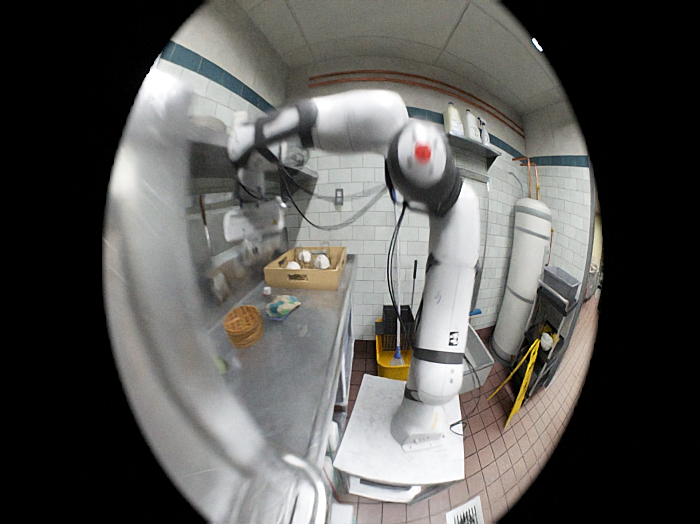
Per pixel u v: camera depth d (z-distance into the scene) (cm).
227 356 43.0
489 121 95.2
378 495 41.8
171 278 5.3
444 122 100.8
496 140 99.0
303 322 67.1
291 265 101.1
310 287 93.9
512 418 51.5
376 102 22.0
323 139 26.4
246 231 41.8
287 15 41.4
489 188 108.1
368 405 52.9
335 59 100.9
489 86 75.7
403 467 29.5
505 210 115.2
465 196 21.4
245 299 80.4
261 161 32.0
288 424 28.8
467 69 73.6
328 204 136.0
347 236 140.8
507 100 73.6
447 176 17.6
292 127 23.4
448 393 21.0
